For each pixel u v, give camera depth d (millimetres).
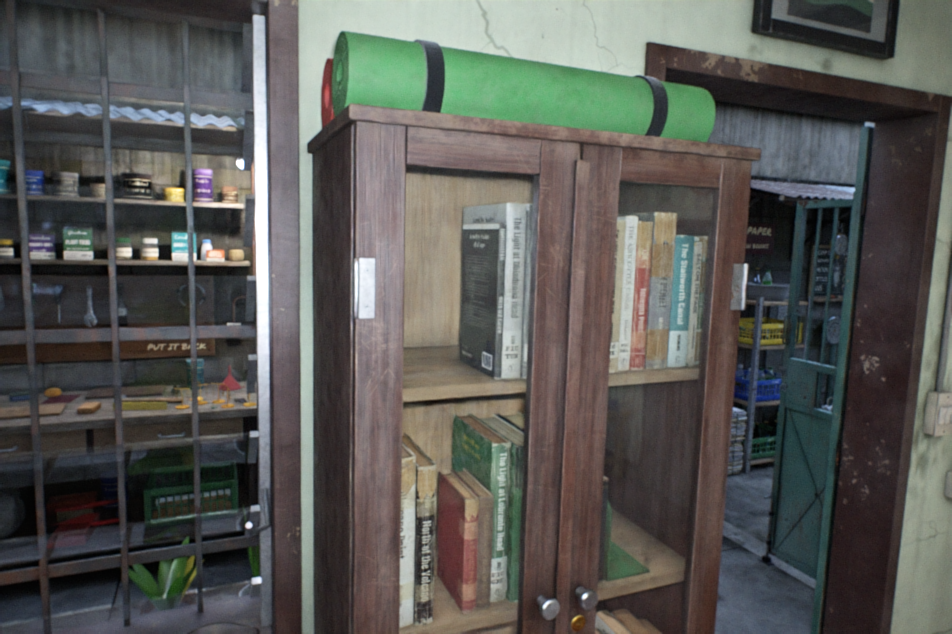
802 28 1340
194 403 1116
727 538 3573
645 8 1215
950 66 1576
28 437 2683
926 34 1528
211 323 3428
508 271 855
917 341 1642
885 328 1705
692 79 1319
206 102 1074
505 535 919
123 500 1091
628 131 943
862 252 1760
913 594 1789
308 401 1056
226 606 1187
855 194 1768
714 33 1285
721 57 1287
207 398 3156
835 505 1879
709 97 991
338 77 822
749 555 3383
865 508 1768
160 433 2882
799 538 3159
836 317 5220
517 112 861
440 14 1062
